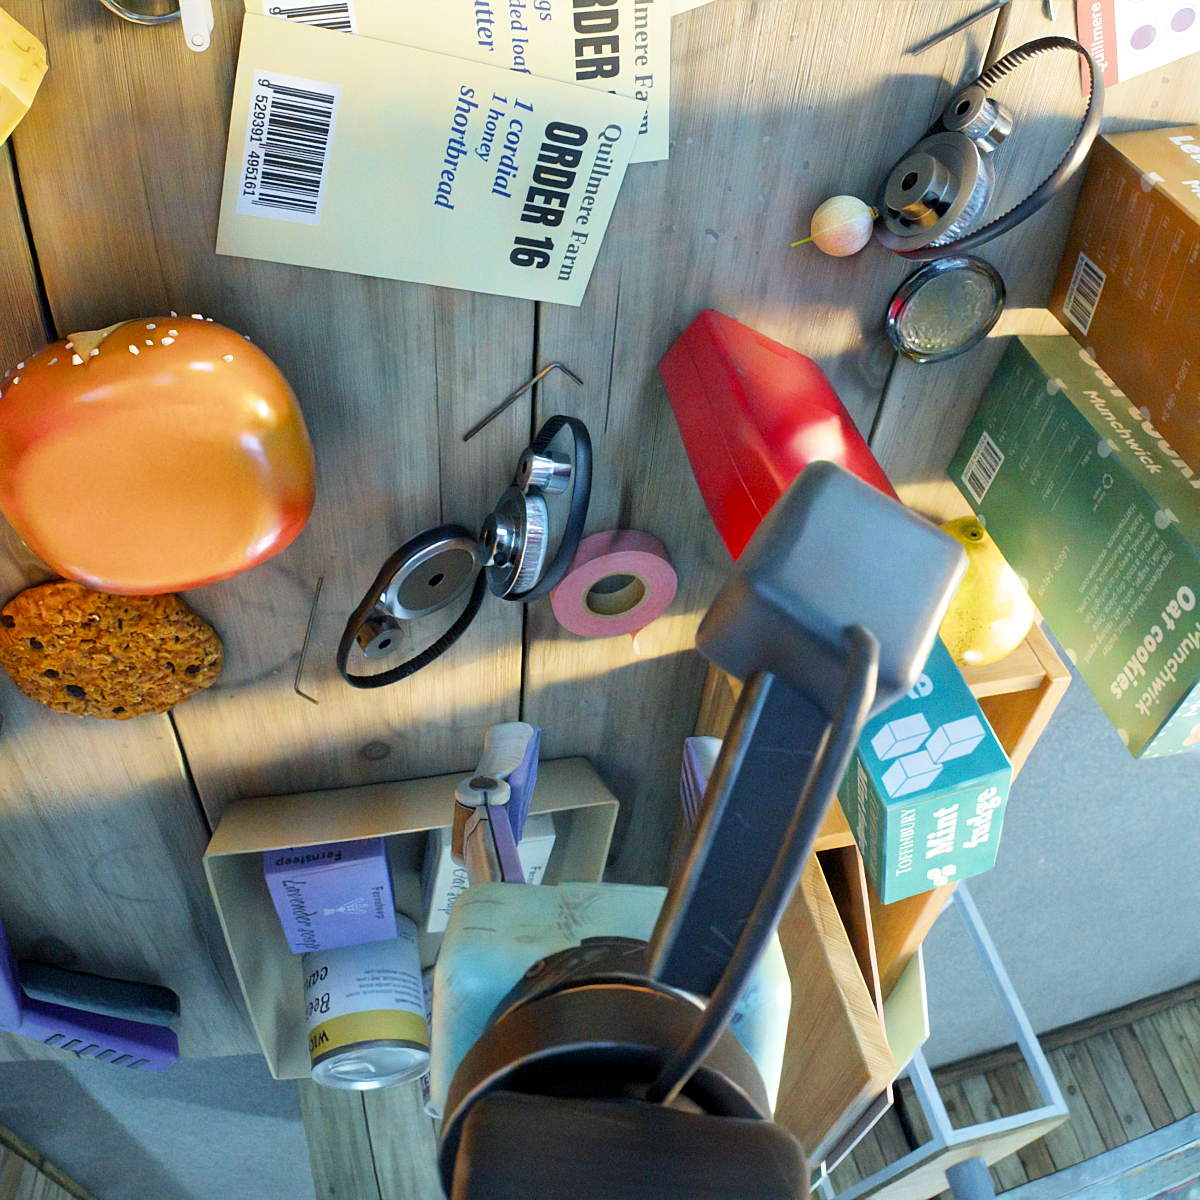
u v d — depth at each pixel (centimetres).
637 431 41.5
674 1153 11.3
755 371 36.4
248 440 31.0
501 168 32.8
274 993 63.1
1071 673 252.3
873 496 13.5
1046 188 31.3
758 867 13.5
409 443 39.0
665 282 37.2
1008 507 43.6
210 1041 67.3
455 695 49.3
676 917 13.5
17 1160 284.6
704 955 13.5
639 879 65.6
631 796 59.0
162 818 49.8
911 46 33.8
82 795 47.3
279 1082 299.4
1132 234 36.8
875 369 42.6
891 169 36.5
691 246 36.6
